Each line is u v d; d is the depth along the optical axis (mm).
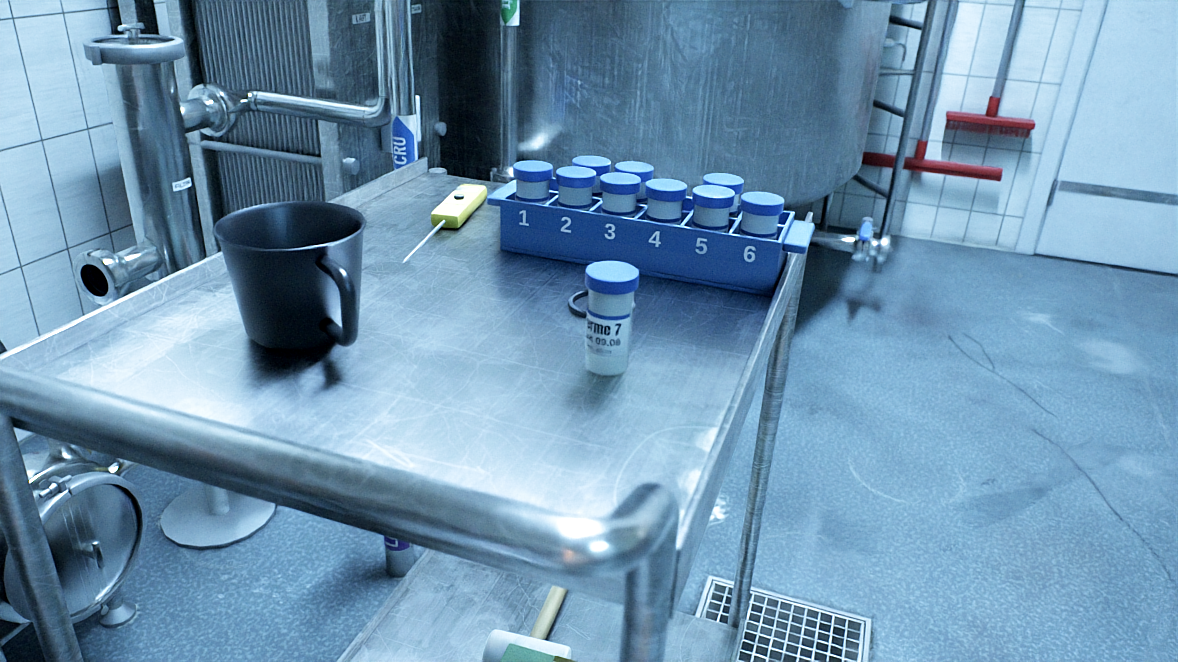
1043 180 3202
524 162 869
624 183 817
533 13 1948
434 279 809
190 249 1469
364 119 1528
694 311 768
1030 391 2350
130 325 699
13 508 617
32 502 629
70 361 643
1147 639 1543
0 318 1842
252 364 650
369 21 1683
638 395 632
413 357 670
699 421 603
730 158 2108
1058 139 3130
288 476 387
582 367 667
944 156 3297
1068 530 1814
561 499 518
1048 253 3312
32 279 1897
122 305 695
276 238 715
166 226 1428
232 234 677
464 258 860
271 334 660
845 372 2405
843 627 1542
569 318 745
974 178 3226
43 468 1183
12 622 1179
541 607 1282
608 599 483
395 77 1368
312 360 659
